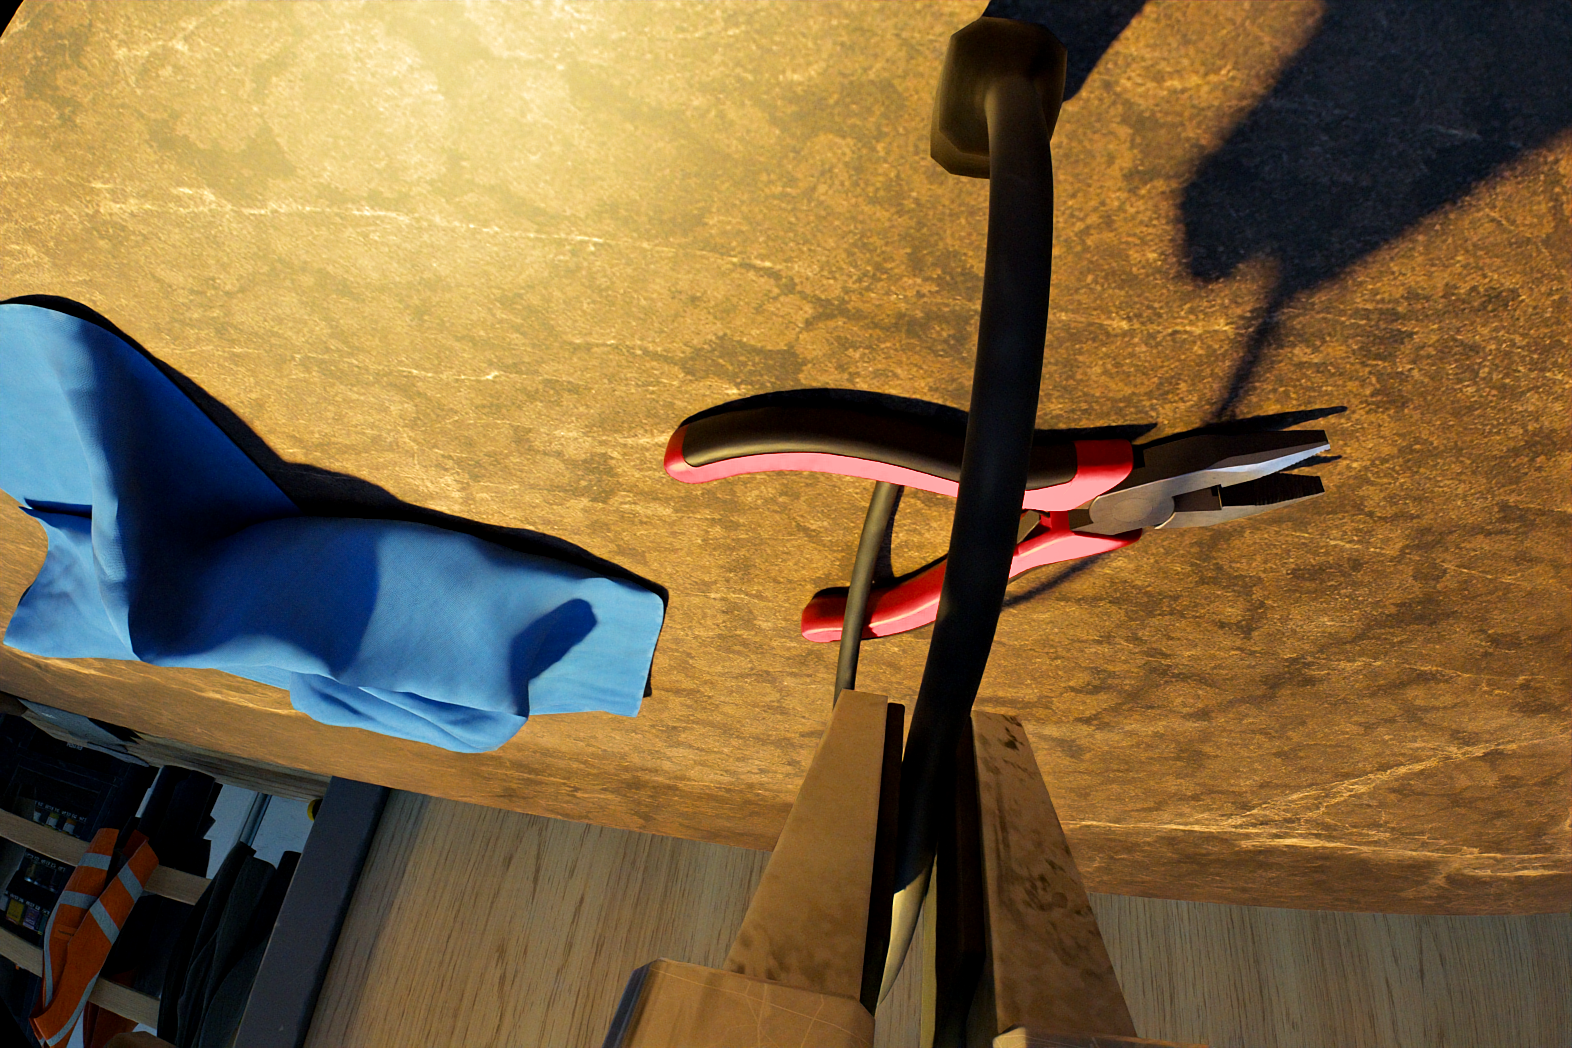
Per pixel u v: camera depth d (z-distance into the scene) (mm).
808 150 111
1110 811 324
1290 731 245
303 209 128
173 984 1873
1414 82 91
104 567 162
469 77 107
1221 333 127
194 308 149
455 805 539
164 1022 1808
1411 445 141
